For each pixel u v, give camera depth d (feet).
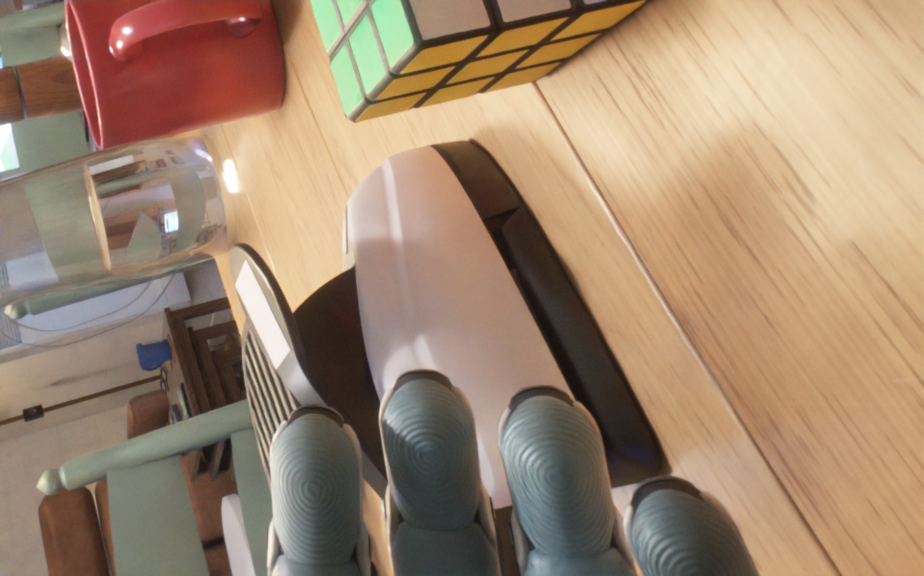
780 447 0.742
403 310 0.940
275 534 0.524
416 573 0.509
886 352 0.637
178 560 2.999
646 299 0.843
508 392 0.893
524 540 0.493
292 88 1.643
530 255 0.961
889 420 0.649
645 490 0.428
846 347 0.663
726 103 0.706
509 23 0.718
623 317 0.880
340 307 0.965
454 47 0.725
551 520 0.467
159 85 1.602
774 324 0.715
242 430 3.116
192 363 10.270
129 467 3.080
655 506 0.416
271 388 2.045
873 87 0.600
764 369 0.736
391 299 0.949
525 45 0.776
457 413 0.489
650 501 0.419
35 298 3.510
